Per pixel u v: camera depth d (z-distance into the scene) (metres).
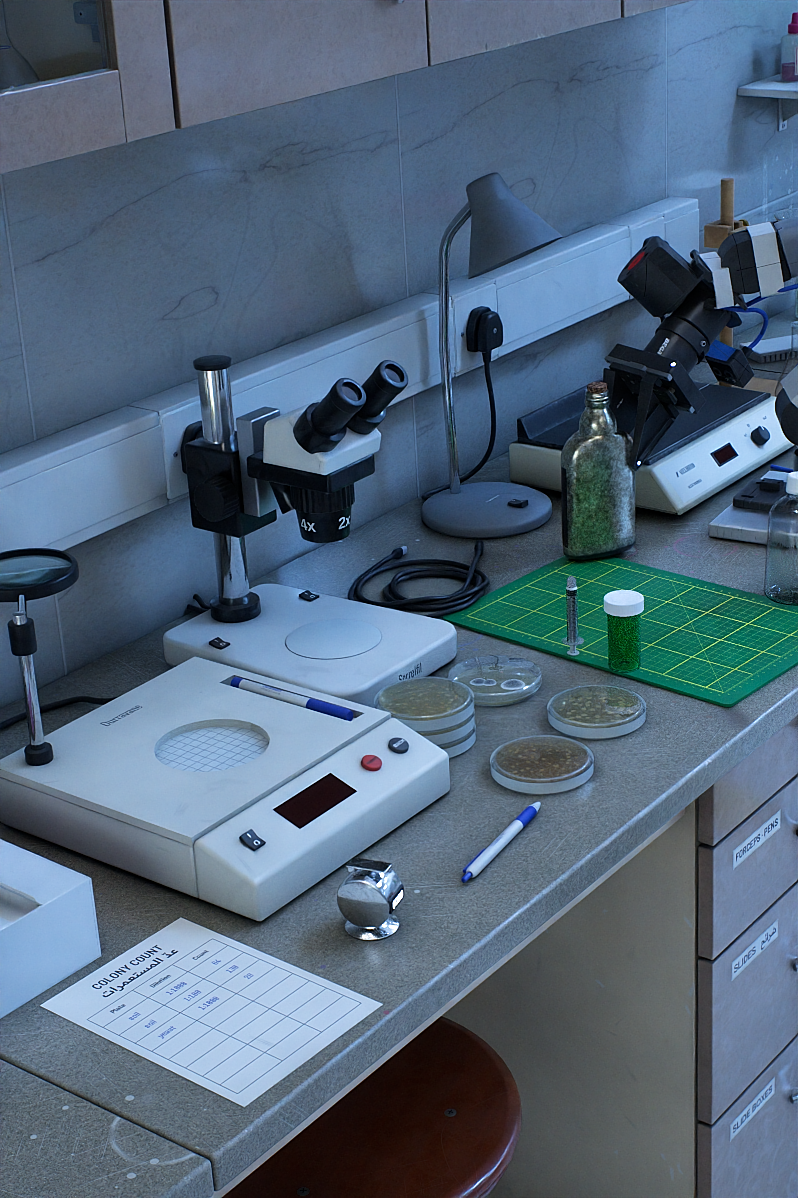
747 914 2.044
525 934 1.596
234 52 1.607
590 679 1.967
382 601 2.176
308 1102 1.400
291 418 1.875
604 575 2.200
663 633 2.049
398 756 1.734
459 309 2.390
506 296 2.464
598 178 2.665
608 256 2.634
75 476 1.939
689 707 1.899
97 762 1.725
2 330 1.892
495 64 2.432
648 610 2.105
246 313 2.161
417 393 2.437
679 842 1.971
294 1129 1.527
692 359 2.212
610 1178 2.194
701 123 2.852
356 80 1.733
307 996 1.490
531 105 2.509
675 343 2.204
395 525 2.388
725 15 2.845
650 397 2.176
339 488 1.899
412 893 1.618
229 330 2.145
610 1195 2.203
